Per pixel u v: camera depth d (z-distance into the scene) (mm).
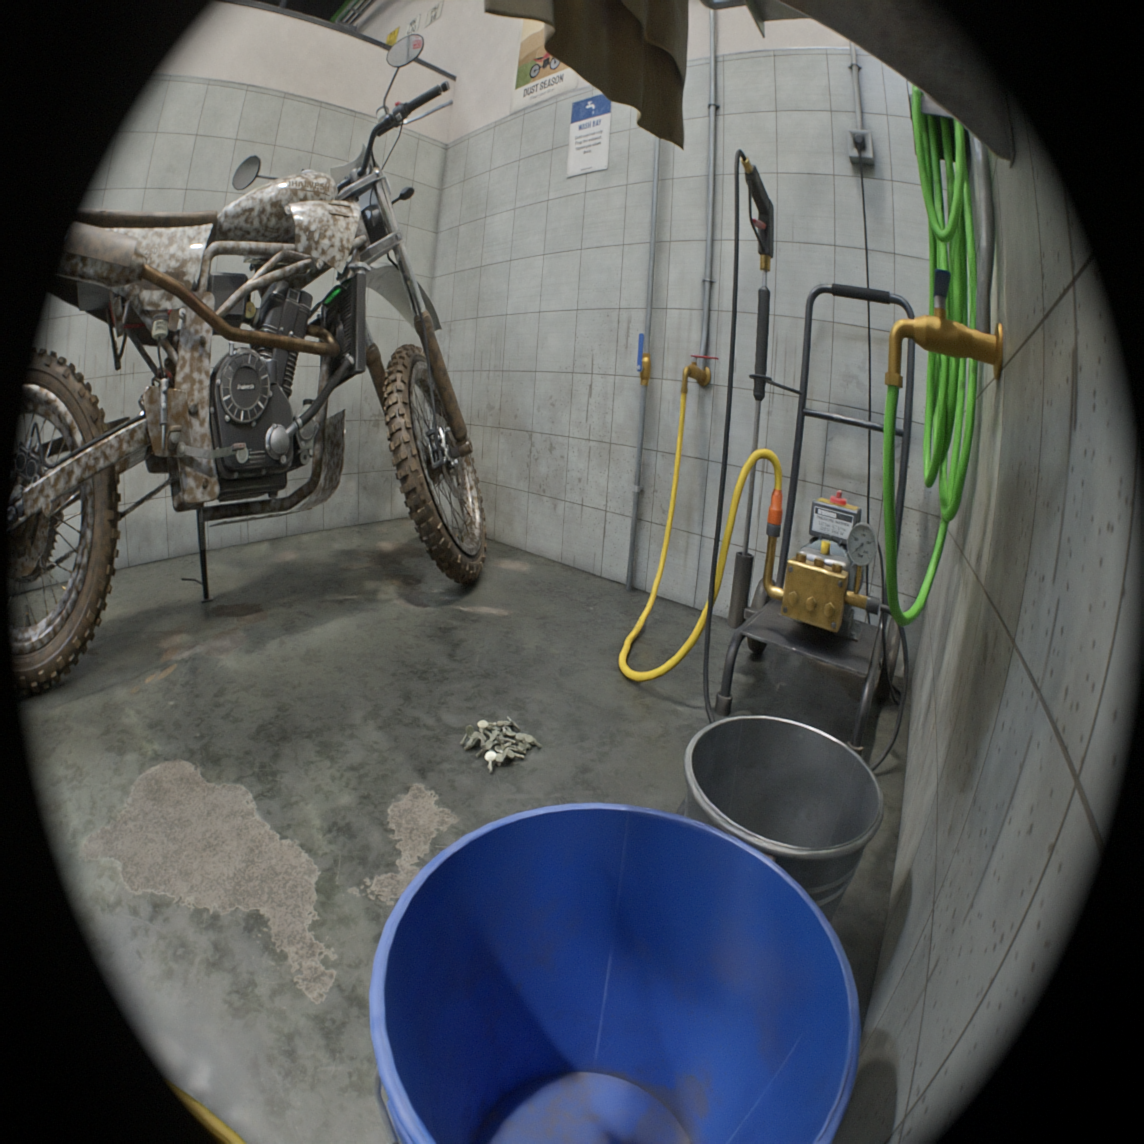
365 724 931
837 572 979
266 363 1085
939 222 584
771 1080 261
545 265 1998
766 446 1543
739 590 1263
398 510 2565
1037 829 160
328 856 617
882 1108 222
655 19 351
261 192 1013
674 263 1654
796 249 1385
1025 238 268
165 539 1573
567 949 384
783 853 394
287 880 556
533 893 366
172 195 1275
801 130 1290
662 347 1727
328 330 1354
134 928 375
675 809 818
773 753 605
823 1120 156
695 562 1746
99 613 799
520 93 1977
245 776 710
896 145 1104
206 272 910
